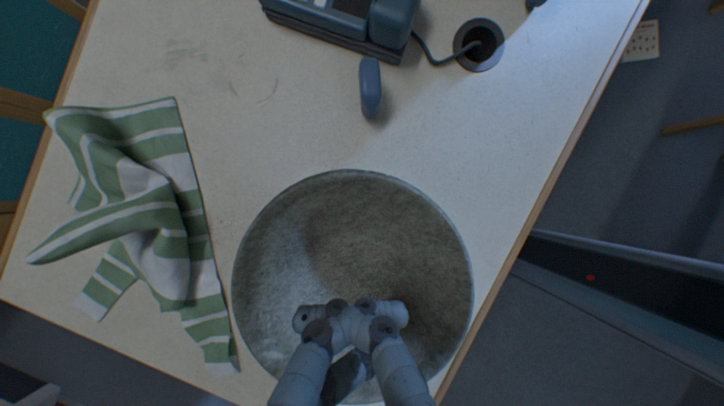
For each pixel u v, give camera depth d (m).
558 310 0.992
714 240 0.963
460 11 0.217
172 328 0.242
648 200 0.955
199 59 0.223
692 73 0.919
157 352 0.244
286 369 0.074
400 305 0.111
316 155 0.228
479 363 1.013
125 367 1.036
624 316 0.360
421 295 0.199
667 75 0.920
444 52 0.219
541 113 0.222
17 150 0.737
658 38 0.911
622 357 1.002
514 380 1.016
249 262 0.174
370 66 0.175
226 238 0.235
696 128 0.843
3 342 1.035
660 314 0.326
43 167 0.232
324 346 0.085
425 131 0.225
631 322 0.350
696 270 0.329
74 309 0.242
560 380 1.013
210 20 0.220
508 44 0.218
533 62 0.219
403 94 0.223
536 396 1.020
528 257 0.595
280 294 0.197
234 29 0.221
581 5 0.215
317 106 0.224
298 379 0.069
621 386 1.012
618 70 0.921
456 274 0.173
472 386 1.020
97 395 1.047
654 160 0.944
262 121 0.226
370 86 0.176
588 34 0.217
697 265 0.332
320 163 0.228
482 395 1.023
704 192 0.950
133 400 1.046
